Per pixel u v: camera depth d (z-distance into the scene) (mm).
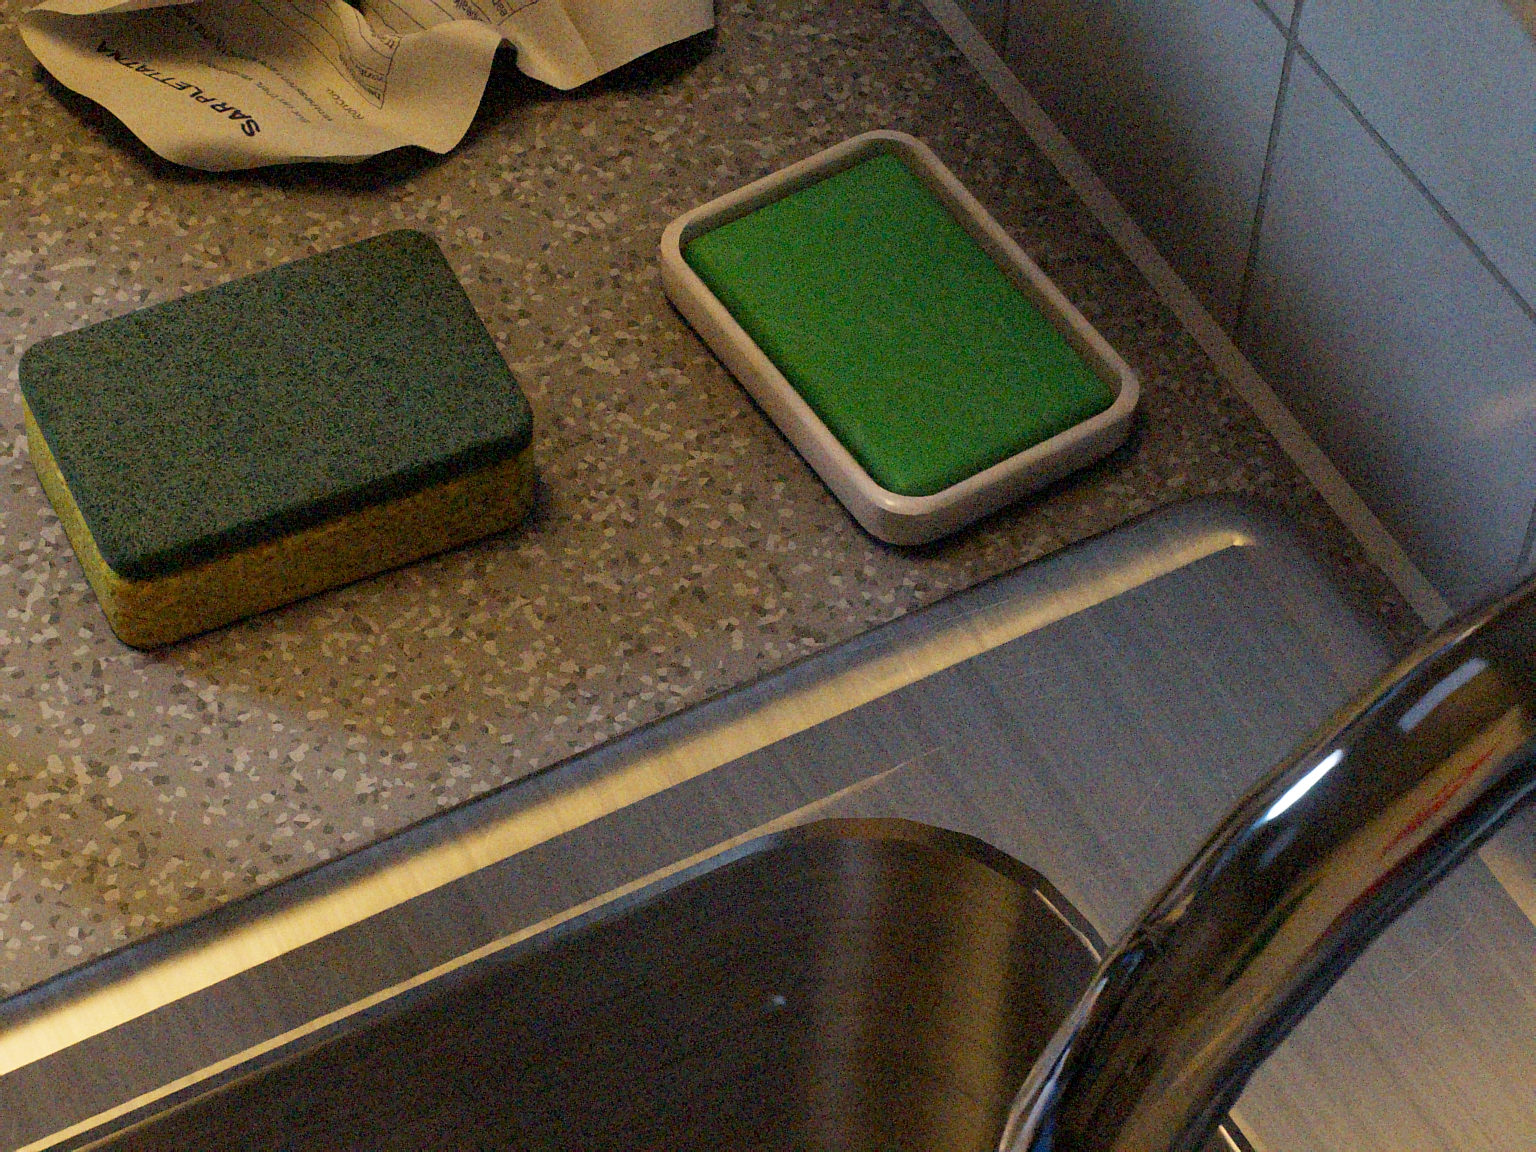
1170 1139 541
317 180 1032
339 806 924
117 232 1019
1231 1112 886
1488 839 525
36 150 1034
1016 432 975
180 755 931
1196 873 530
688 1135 981
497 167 1037
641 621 957
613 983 926
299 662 947
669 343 1006
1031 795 931
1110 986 536
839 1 1075
